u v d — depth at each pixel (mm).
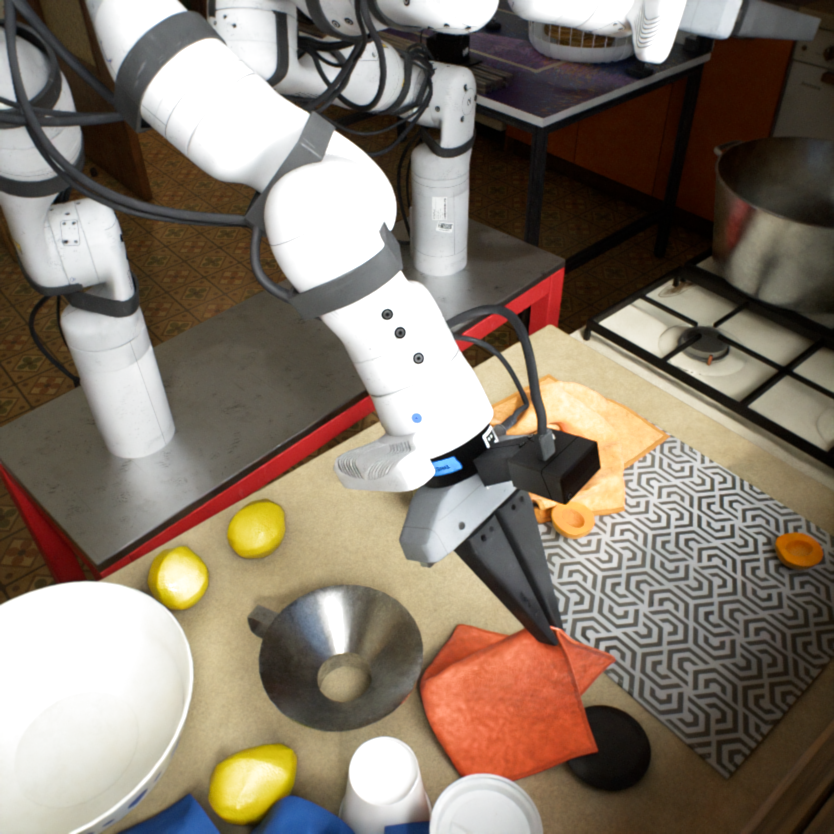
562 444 504
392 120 3975
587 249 2609
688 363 1111
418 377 523
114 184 3488
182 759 670
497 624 766
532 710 670
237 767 612
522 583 594
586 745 657
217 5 787
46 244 816
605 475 871
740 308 1154
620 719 677
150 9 475
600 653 645
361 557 829
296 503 887
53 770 657
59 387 2435
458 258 1332
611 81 2283
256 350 1193
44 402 2383
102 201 519
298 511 878
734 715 689
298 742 681
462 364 543
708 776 652
